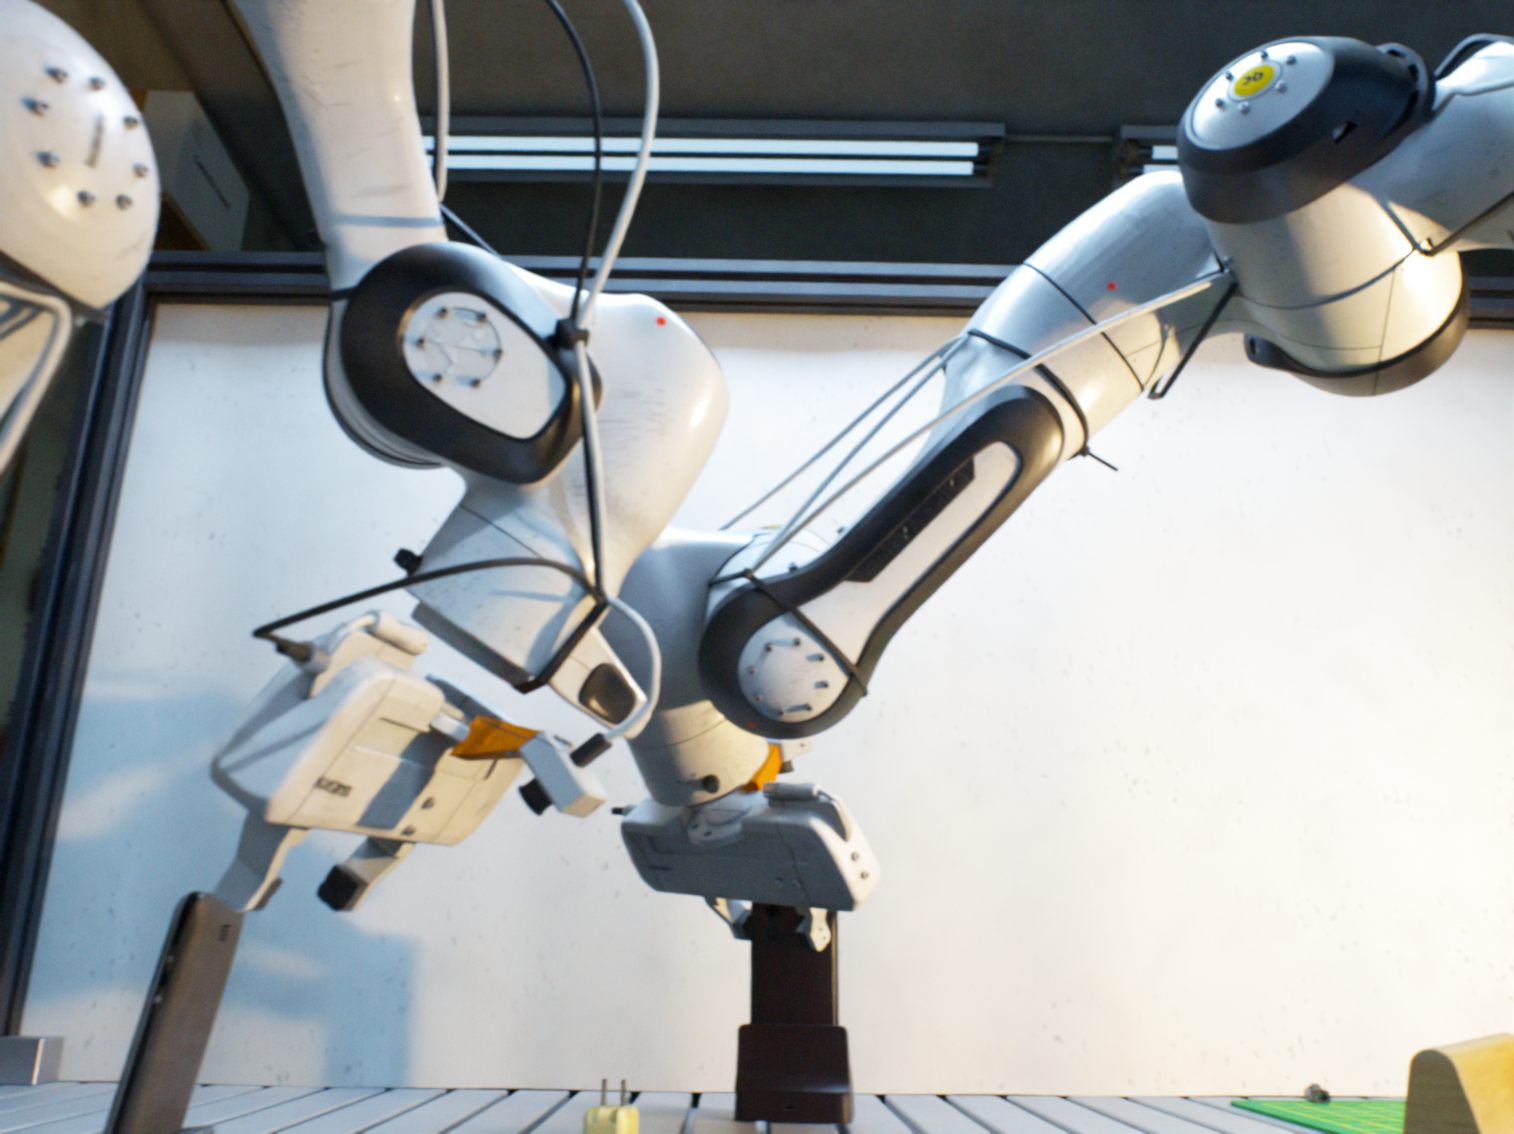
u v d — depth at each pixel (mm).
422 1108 863
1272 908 1062
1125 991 1028
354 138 583
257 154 3039
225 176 2406
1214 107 602
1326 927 1056
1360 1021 1030
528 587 525
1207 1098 987
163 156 2190
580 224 3319
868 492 1174
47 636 1076
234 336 1223
